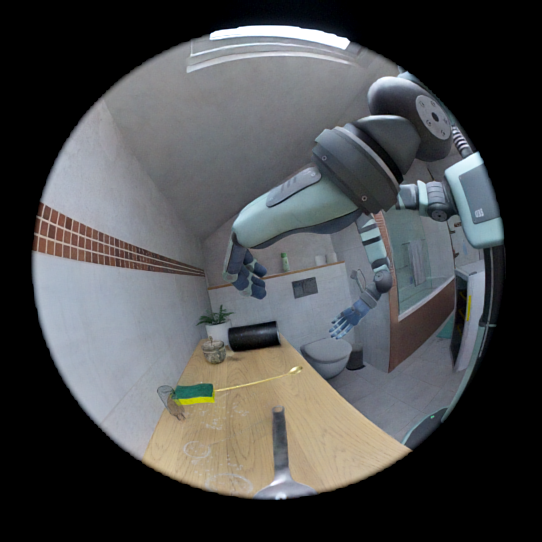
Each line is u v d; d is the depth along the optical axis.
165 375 0.391
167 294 0.615
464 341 0.579
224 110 0.499
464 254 1.566
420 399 0.633
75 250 0.158
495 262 0.157
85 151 0.134
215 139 0.644
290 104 0.694
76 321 0.132
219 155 0.782
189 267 1.072
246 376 0.481
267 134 0.887
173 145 0.496
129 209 0.393
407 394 0.797
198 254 1.514
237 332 0.694
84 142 0.116
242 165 1.055
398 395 0.855
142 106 0.232
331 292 1.830
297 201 0.104
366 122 0.061
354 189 0.084
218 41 0.149
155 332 0.434
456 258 1.756
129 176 0.373
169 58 0.115
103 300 0.231
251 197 1.800
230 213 1.752
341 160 0.077
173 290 0.694
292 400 0.328
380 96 0.052
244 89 0.433
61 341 0.077
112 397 0.137
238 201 1.621
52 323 0.068
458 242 1.685
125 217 0.370
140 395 0.228
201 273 1.460
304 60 0.342
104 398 0.113
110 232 0.294
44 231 0.067
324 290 1.819
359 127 0.070
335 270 1.860
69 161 0.093
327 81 0.567
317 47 0.283
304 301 1.773
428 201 0.343
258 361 0.579
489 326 0.151
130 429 0.118
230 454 0.160
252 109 0.590
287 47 0.270
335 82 0.594
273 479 0.092
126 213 0.375
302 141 1.315
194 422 0.253
